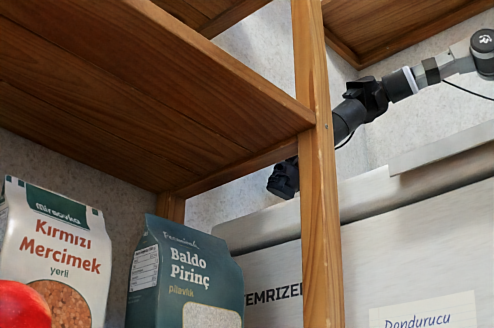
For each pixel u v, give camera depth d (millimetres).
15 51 522
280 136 661
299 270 682
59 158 718
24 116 631
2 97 595
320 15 757
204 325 521
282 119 628
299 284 673
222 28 921
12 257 437
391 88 991
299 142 650
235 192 974
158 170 748
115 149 698
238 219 798
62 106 611
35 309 345
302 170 628
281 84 1226
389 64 1508
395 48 1486
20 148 676
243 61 1142
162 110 616
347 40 1515
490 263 505
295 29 740
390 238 605
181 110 615
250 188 1010
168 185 790
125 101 601
